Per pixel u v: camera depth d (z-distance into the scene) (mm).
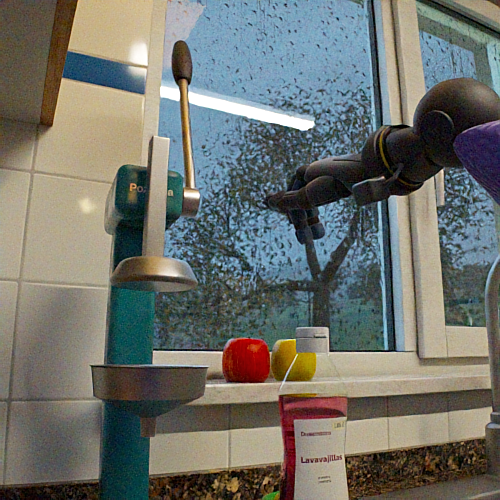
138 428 502
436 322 1014
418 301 1015
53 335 623
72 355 629
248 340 723
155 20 874
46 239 641
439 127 355
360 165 445
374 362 950
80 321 641
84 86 703
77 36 712
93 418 625
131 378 370
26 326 610
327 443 486
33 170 649
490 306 821
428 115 359
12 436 578
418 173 395
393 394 801
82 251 660
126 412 500
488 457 775
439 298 1031
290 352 761
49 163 661
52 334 622
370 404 824
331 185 460
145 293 532
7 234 620
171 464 659
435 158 376
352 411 805
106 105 713
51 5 426
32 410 594
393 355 974
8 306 605
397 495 698
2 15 436
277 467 706
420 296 1012
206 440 687
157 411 394
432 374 962
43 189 651
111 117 713
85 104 699
